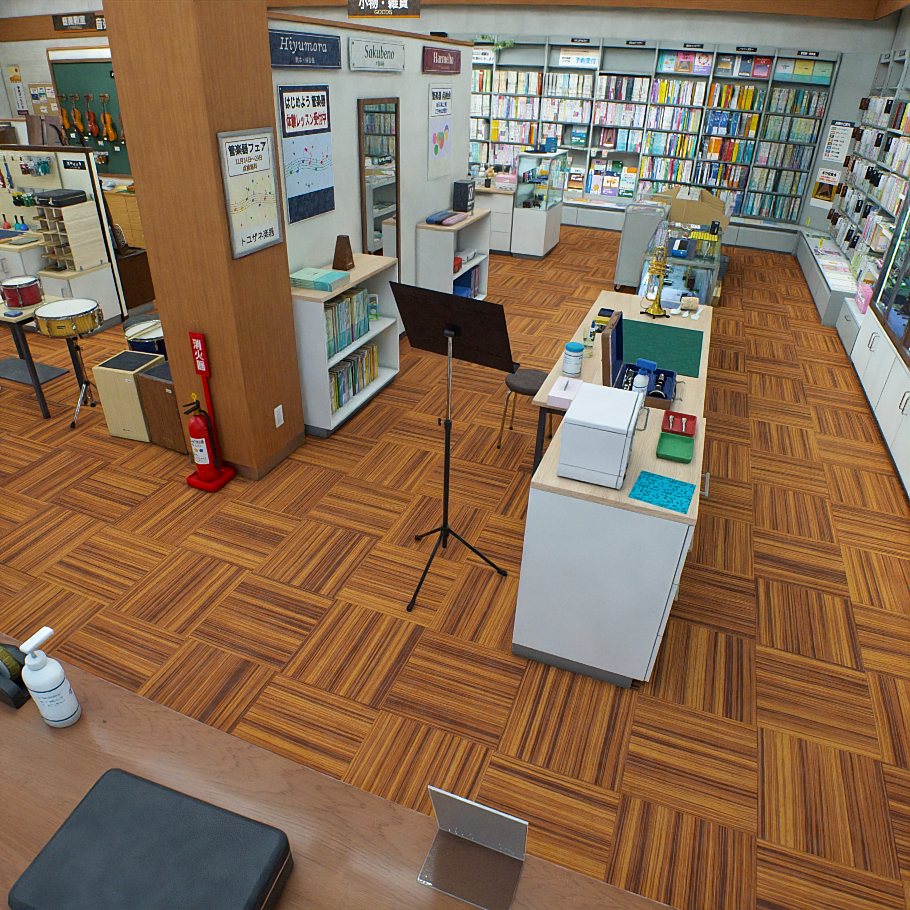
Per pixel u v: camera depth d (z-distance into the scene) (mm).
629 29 8842
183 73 2583
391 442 4046
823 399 4834
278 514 3365
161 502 3416
